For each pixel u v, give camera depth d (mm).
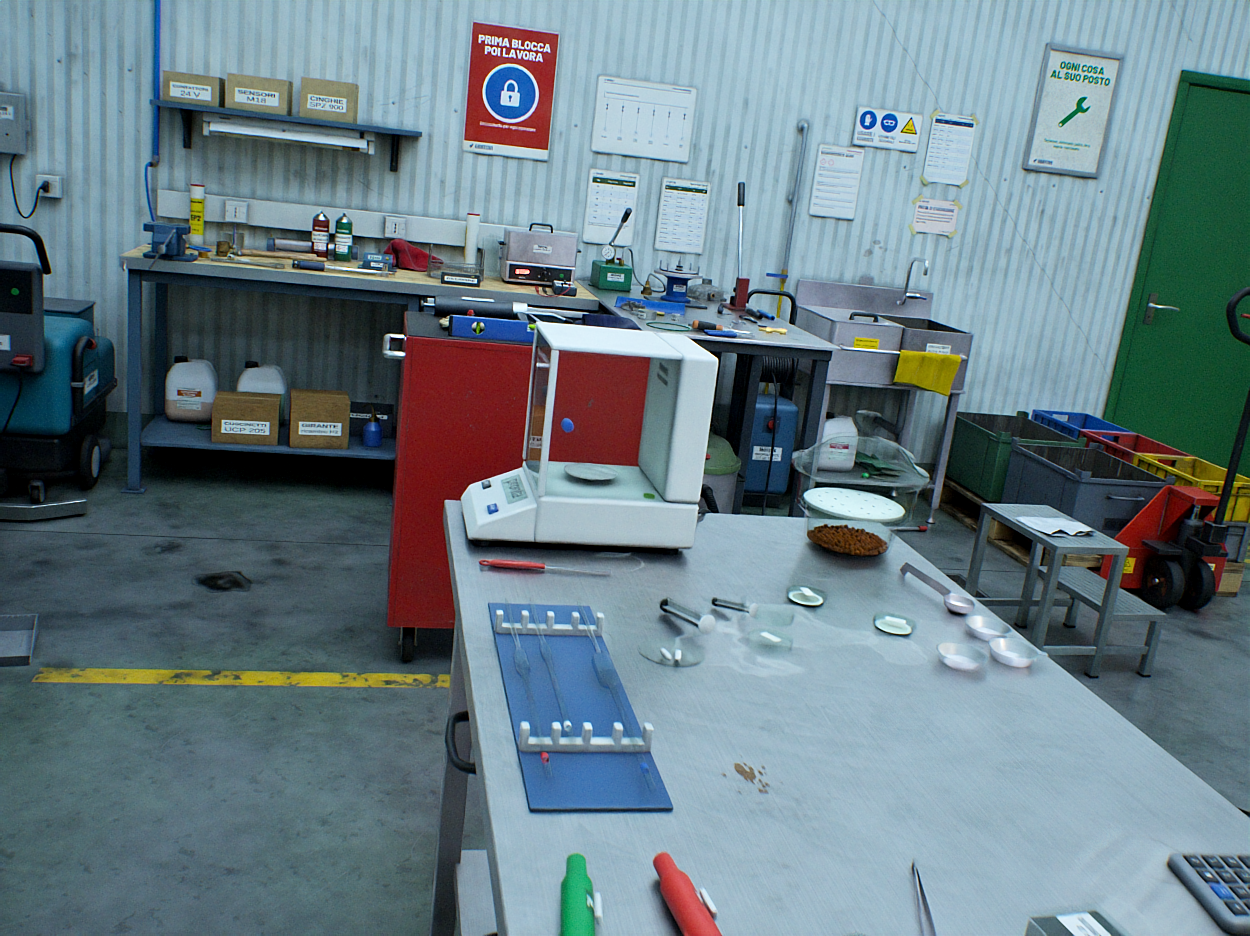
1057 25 5084
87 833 2258
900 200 5160
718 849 967
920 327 5298
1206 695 3580
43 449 3929
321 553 3880
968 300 5351
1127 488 4398
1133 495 4412
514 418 2974
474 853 1958
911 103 5048
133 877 2146
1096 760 1206
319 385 4871
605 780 1046
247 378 4572
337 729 2760
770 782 1084
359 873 2236
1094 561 4404
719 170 4960
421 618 3073
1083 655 3786
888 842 1008
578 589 1509
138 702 2775
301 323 4780
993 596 4253
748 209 5025
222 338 4740
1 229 3526
